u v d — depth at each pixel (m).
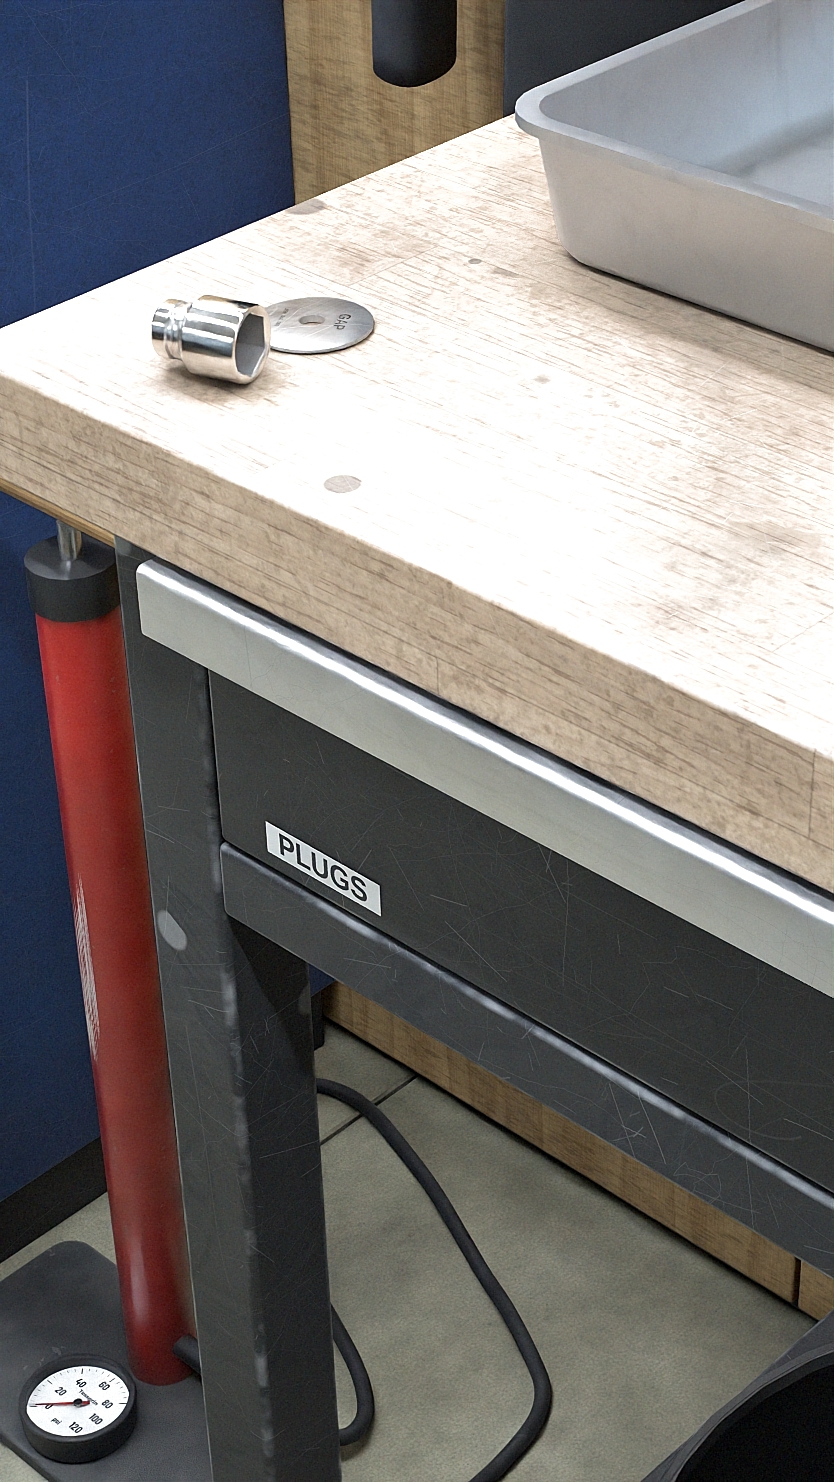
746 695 0.653
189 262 0.875
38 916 1.645
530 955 0.799
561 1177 1.812
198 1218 1.020
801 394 0.784
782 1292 1.691
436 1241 1.766
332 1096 1.887
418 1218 1.784
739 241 0.802
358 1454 1.619
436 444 0.765
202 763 0.883
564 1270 1.741
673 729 0.666
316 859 0.858
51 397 0.800
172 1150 1.565
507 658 0.700
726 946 0.734
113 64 1.437
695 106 0.905
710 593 0.693
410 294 0.849
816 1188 0.754
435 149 0.949
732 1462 1.298
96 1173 1.797
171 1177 1.571
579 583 0.699
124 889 1.446
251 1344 1.033
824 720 0.643
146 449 0.776
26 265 1.445
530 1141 1.818
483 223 0.894
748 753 0.650
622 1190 1.766
